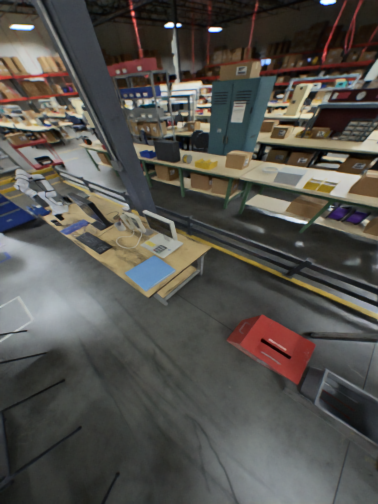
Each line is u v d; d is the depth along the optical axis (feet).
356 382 3.969
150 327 5.200
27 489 3.220
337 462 3.188
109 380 4.330
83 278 6.742
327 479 3.065
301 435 3.454
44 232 9.181
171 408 3.877
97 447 3.535
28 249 8.258
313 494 2.967
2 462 2.584
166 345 4.813
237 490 3.050
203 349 4.676
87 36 2.963
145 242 4.578
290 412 3.697
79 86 3.447
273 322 3.375
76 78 3.338
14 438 3.714
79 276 6.829
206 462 3.297
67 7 2.641
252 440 3.453
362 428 3.383
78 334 5.204
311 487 3.018
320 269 4.946
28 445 3.625
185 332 5.025
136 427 3.701
